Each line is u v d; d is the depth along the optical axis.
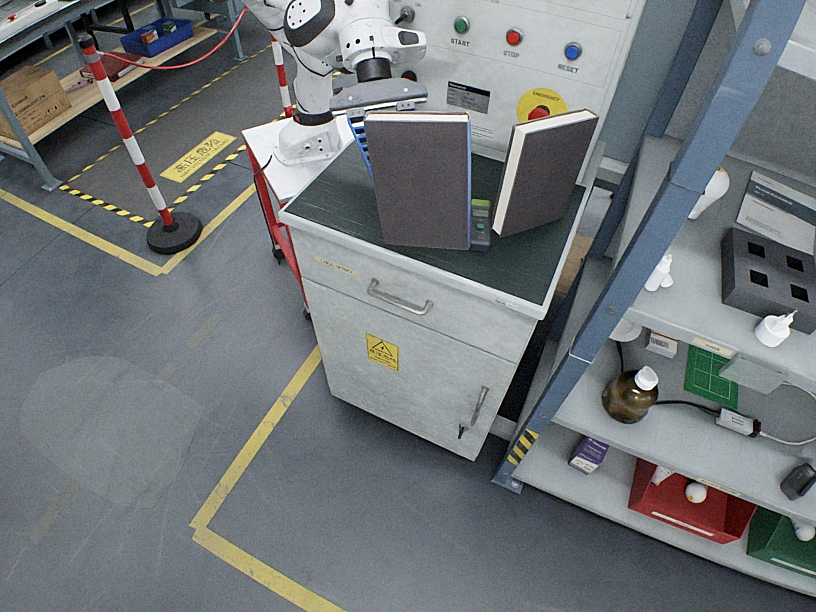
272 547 1.293
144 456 1.440
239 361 1.673
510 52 0.798
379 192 0.689
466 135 0.589
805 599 1.176
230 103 2.785
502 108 0.886
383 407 1.376
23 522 1.277
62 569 1.207
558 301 1.883
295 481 1.415
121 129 1.597
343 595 1.222
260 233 2.084
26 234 2.061
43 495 1.337
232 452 1.464
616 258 0.722
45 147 2.518
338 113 0.686
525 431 1.085
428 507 1.378
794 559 1.146
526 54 0.788
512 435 1.462
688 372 1.047
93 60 1.379
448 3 0.779
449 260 0.790
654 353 1.081
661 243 0.555
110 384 1.594
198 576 1.232
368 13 0.645
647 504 1.191
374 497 1.393
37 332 1.719
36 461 1.403
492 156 0.981
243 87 2.913
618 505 1.265
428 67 0.890
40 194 2.247
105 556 1.244
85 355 1.664
